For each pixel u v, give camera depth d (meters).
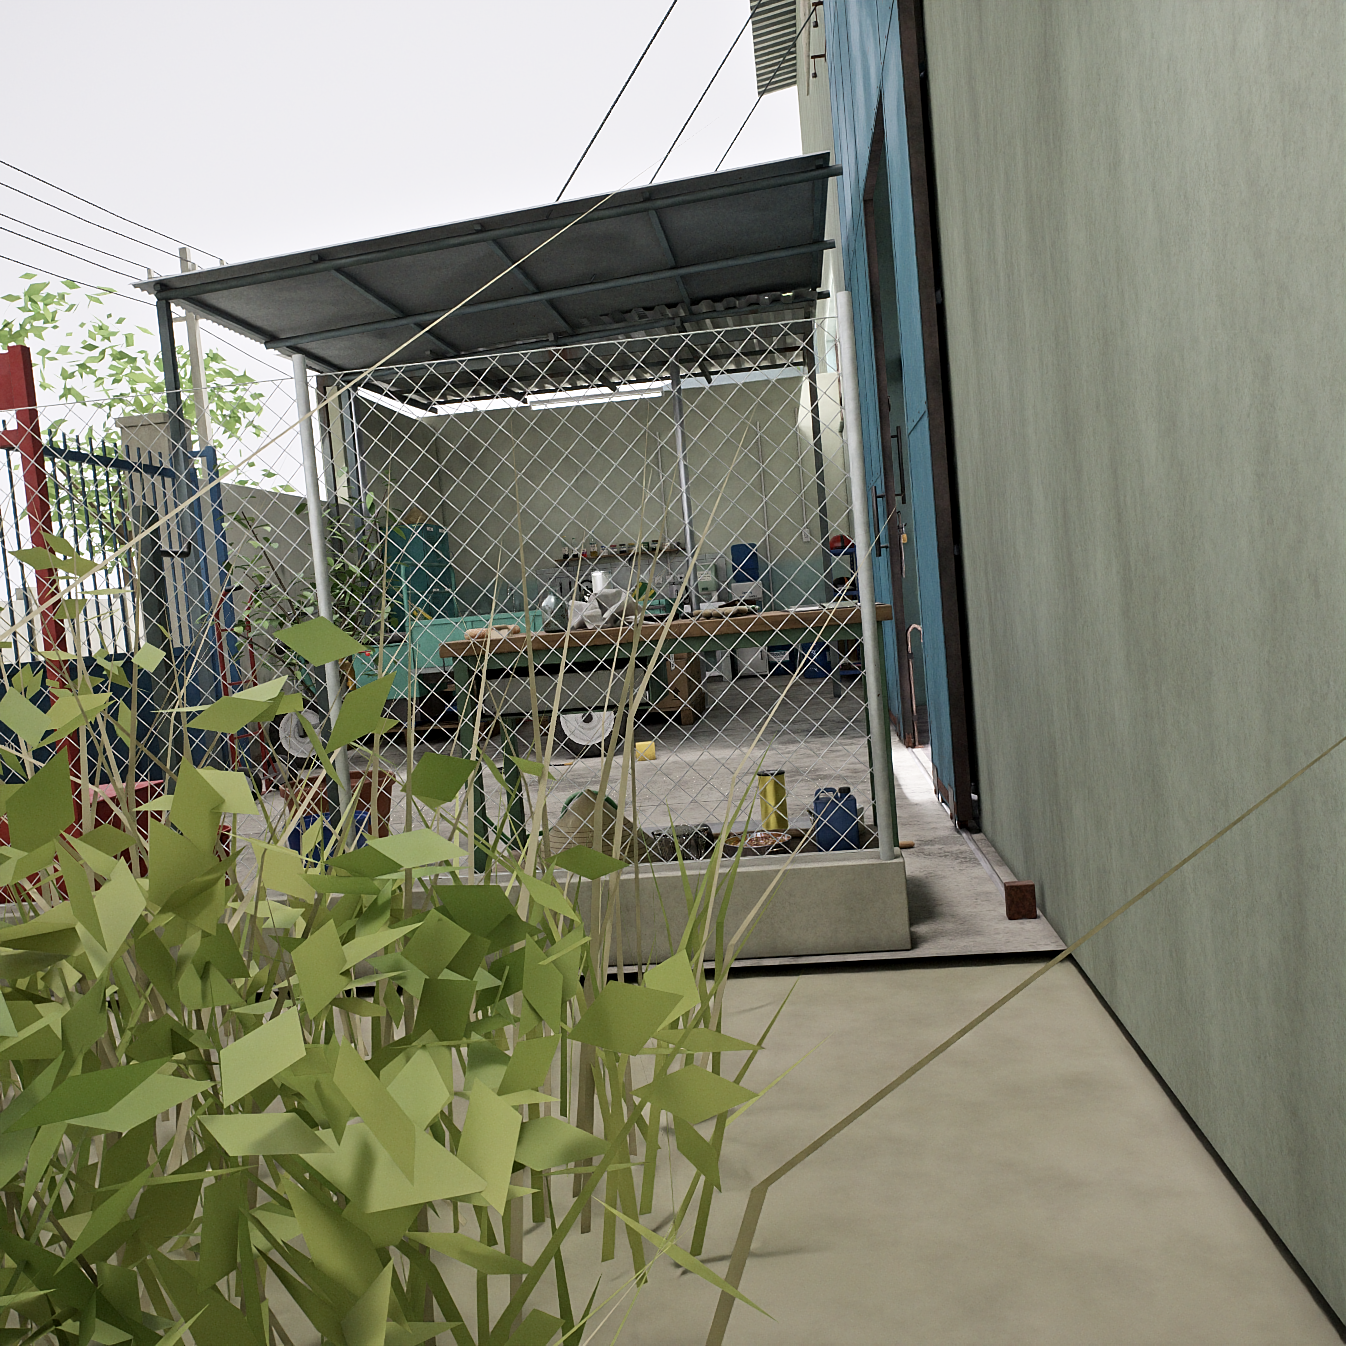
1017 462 2.924
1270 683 1.434
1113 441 2.042
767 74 17.837
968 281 3.447
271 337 8.217
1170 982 1.962
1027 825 3.196
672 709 8.348
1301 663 1.339
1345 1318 1.364
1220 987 1.710
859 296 6.869
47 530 3.160
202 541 7.365
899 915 2.871
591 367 10.868
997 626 3.427
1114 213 1.927
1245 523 1.473
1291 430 1.316
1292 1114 1.475
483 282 7.733
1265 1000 1.536
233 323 7.674
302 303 7.627
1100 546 2.187
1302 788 1.364
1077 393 2.267
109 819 3.100
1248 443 1.442
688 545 9.464
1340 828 1.273
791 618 2.998
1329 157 1.176
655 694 3.198
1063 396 2.383
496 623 7.012
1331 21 1.149
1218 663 1.610
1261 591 1.439
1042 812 2.966
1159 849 1.963
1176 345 1.676
